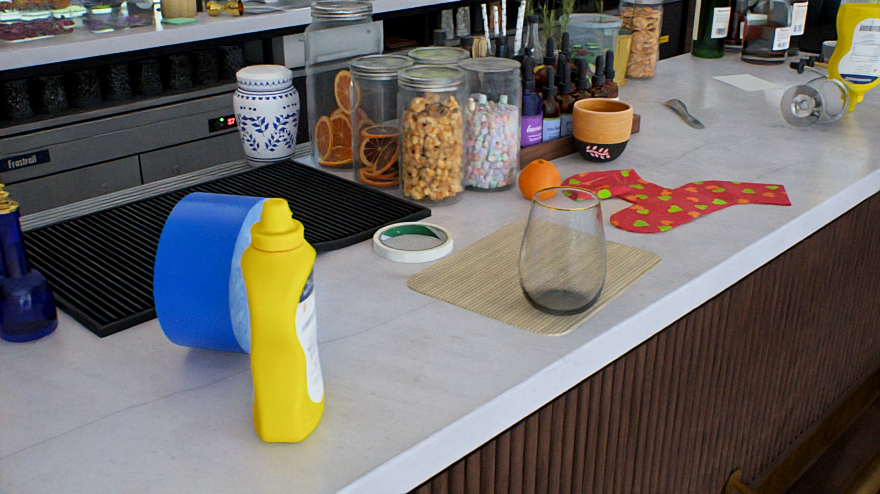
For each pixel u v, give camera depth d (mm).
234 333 792
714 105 1709
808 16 2404
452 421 756
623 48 1809
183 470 695
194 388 801
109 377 818
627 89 1823
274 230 685
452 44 3266
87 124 2361
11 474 690
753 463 2080
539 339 884
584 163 1387
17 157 2257
